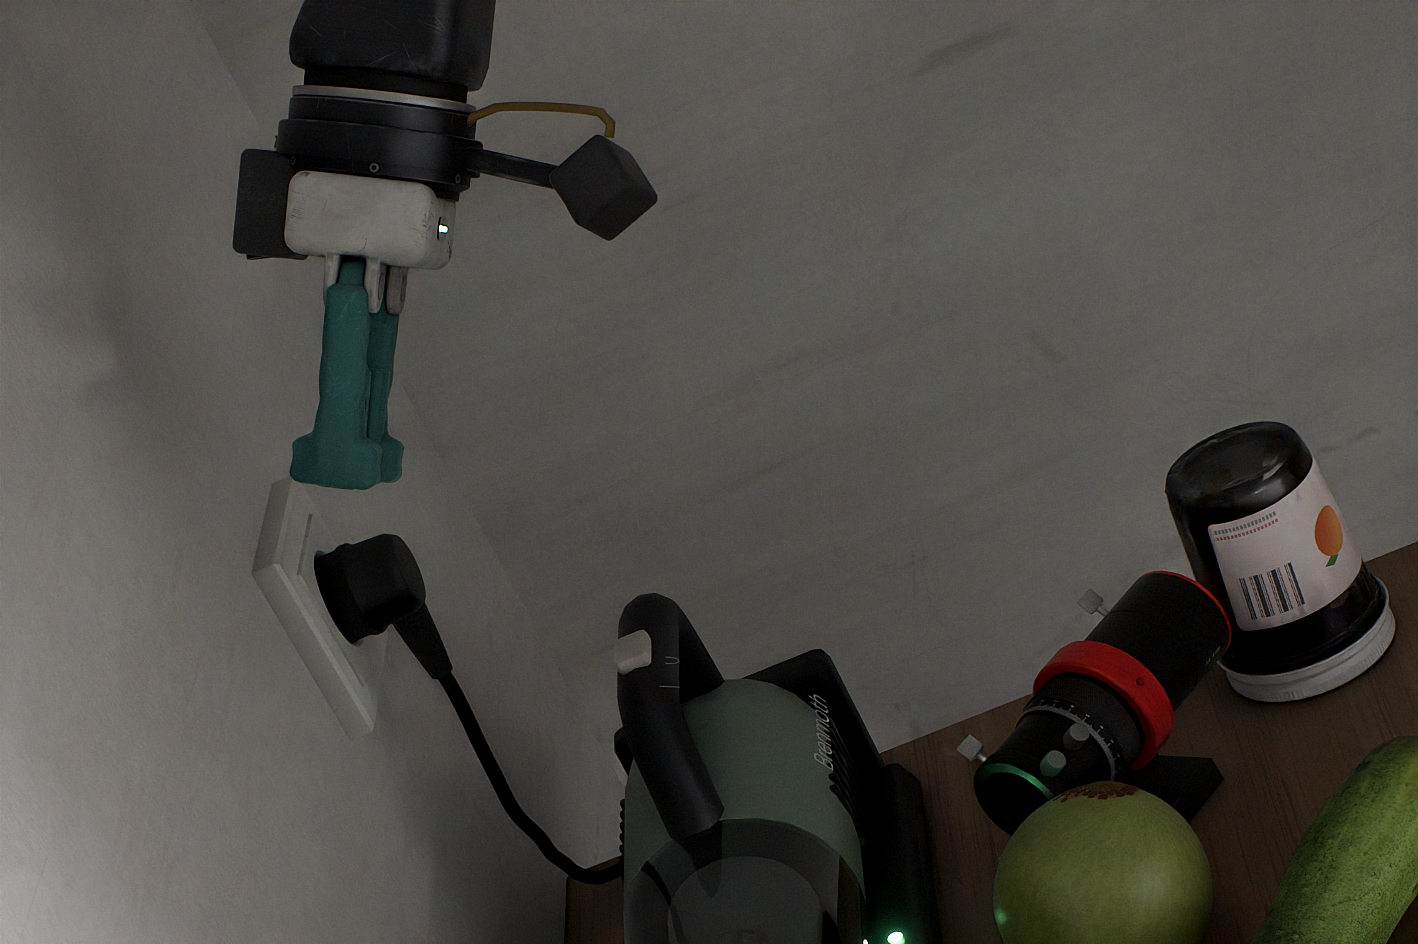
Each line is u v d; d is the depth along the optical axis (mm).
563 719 1633
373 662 1325
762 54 1504
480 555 1604
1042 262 1551
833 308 1565
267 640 1247
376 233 1105
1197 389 1582
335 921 1196
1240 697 1379
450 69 1108
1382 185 1529
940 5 1491
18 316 1130
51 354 1146
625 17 1496
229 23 1501
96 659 1075
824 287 1559
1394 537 1619
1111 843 1195
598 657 1660
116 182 1290
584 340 1575
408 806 1334
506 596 1621
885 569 1633
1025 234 1544
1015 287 1558
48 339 1149
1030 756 1263
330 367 1112
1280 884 1189
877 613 1645
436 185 1119
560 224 1546
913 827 1361
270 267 1451
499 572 1627
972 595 1639
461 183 1128
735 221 1544
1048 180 1531
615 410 1593
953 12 1492
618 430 1598
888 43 1500
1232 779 1331
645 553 1631
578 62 1507
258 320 1401
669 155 1528
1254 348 1571
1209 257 1548
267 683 1228
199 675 1161
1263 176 1528
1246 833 1295
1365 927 1165
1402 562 1409
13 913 938
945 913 1345
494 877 1411
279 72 1512
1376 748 1216
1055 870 1200
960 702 1669
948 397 1586
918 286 1558
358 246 1106
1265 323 1564
